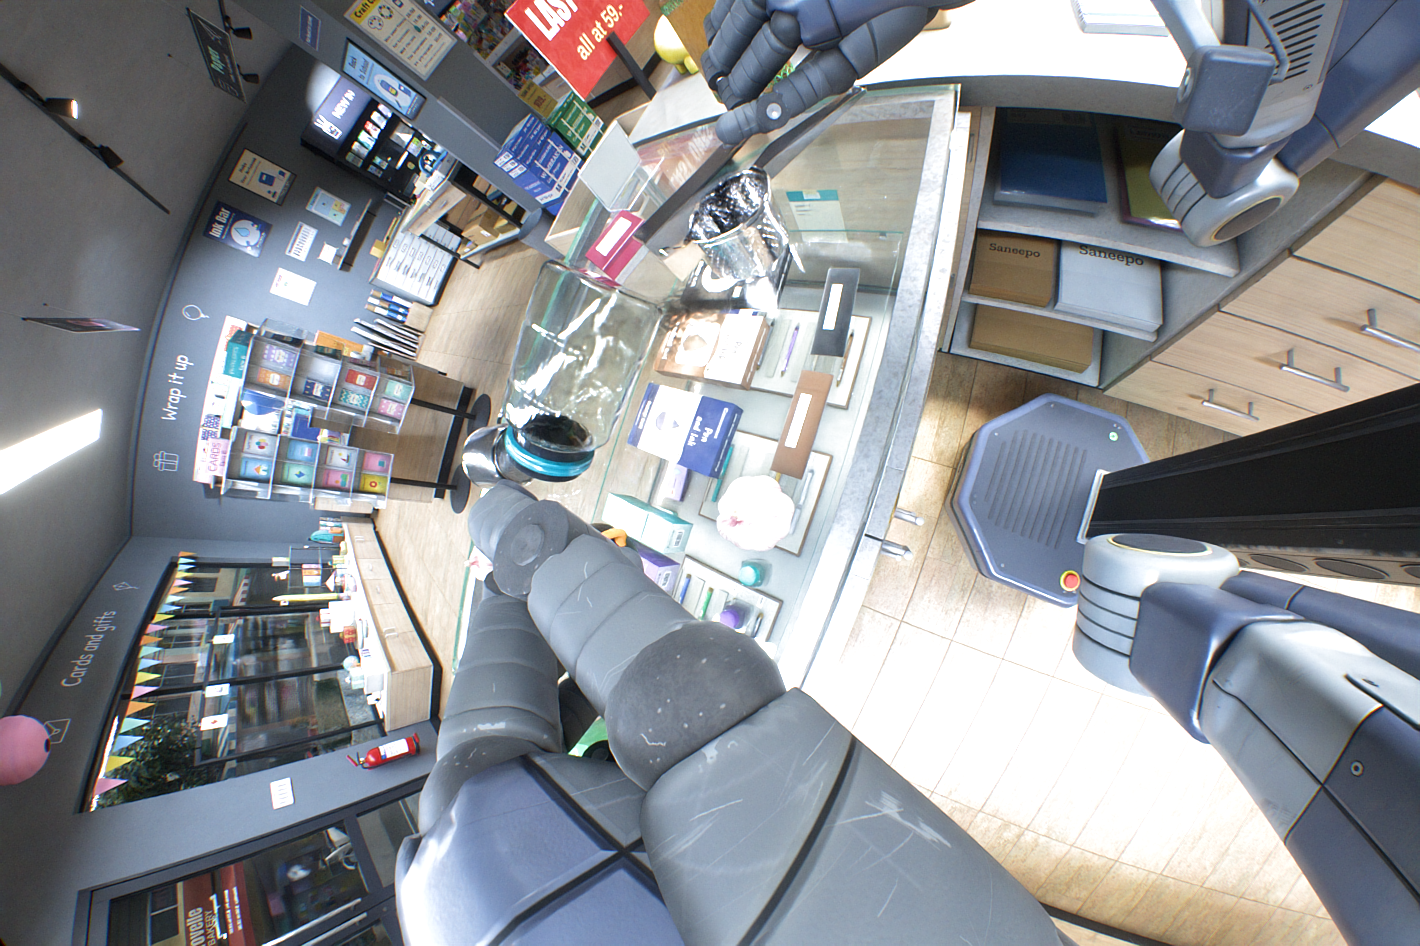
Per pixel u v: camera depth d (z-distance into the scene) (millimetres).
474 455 364
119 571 1172
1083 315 554
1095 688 674
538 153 1474
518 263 2626
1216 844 371
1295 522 159
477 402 2444
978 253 641
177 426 1822
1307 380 279
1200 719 74
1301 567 164
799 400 516
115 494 1256
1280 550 170
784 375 752
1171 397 563
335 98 1962
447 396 2373
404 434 2149
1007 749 750
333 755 1467
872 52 94
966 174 394
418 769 1760
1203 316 355
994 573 688
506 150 1343
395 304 3610
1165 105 161
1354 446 109
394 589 2790
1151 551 133
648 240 254
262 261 2182
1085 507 610
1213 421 534
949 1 73
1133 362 565
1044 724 719
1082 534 599
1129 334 513
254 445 1126
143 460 1554
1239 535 224
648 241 255
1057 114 379
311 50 685
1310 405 306
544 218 1959
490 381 2418
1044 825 639
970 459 761
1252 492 218
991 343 824
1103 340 718
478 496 2230
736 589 726
